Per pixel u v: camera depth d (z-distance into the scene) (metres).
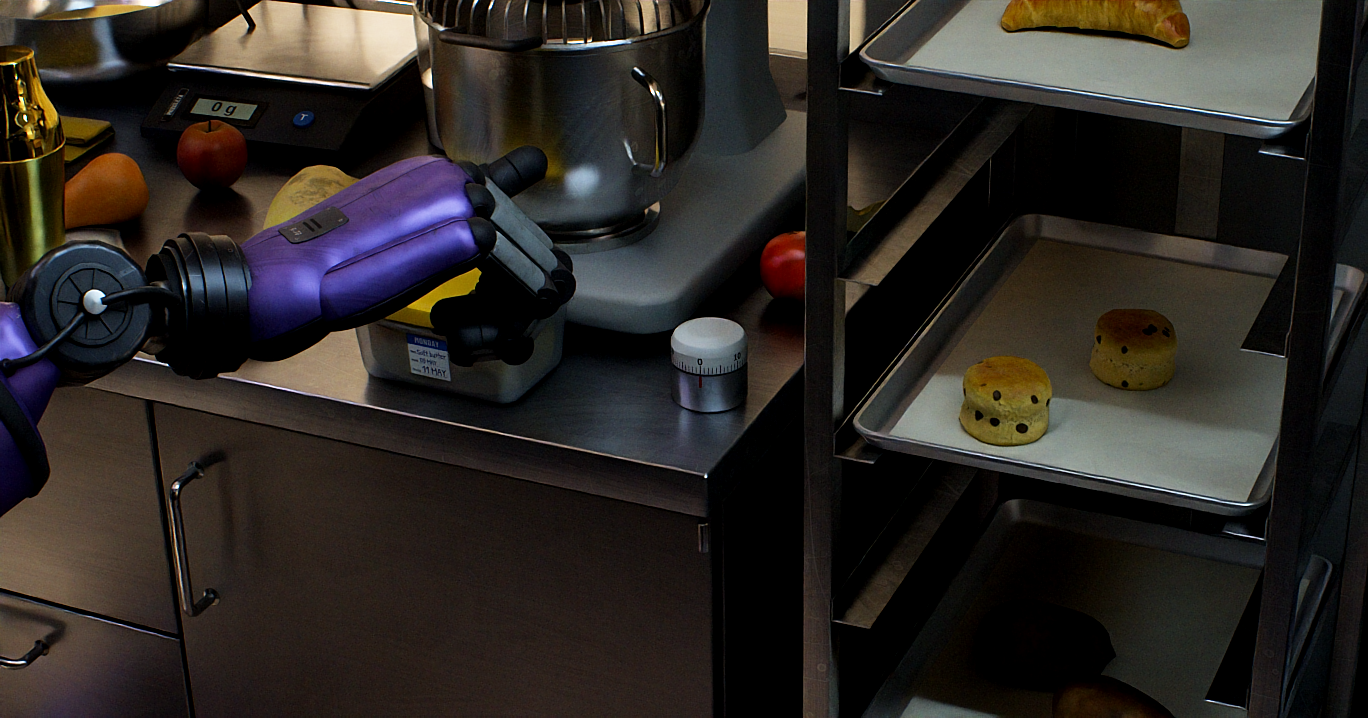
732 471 1.980
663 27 2.240
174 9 2.585
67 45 2.541
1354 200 1.973
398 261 1.534
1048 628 2.171
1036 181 2.585
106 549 2.217
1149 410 2.009
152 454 2.145
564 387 2.053
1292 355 1.765
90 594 2.251
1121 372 2.029
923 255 2.363
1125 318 2.043
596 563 2.020
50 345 1.442
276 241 1.556
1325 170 1.694
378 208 1.567
